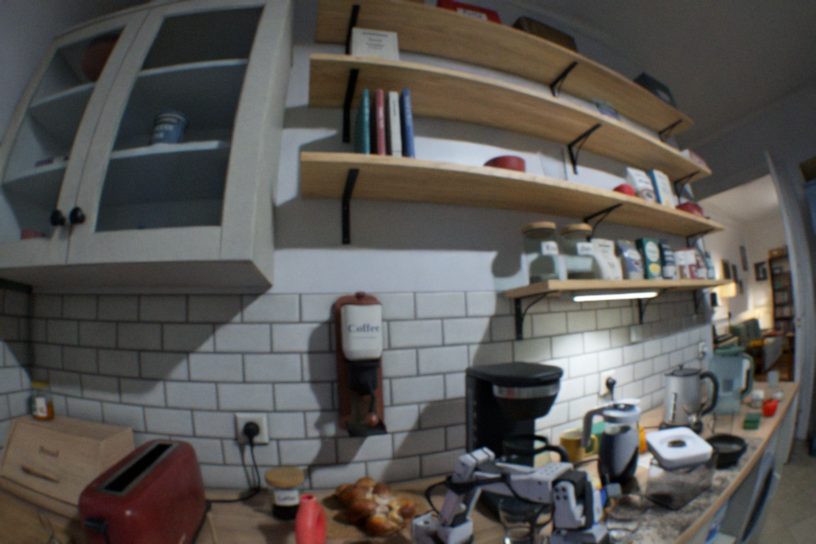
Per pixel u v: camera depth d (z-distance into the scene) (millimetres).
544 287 779
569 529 262
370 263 899
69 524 341
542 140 1114
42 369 619
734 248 4351
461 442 881
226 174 538
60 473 410
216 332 782
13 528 201
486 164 891
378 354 762
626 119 1306
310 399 811
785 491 674
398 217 936
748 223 4385
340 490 690
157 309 750
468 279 957
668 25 1108
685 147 2422
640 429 749
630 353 1077
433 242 948
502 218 1014
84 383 659
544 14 1301
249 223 532
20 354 559
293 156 893
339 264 880
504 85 837
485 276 971
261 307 817
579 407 988
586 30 1365
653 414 1014
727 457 446
